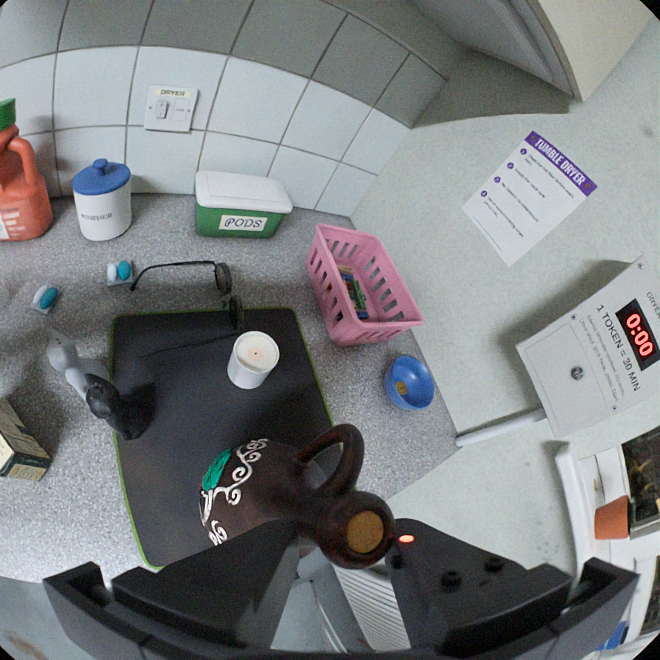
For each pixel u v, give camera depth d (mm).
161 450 240
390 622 491
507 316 374
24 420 164
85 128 245
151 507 201
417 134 474
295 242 540
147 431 243
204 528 214
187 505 221
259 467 165
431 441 420
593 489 241
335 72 334
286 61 295
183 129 340
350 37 270
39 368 203
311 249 482
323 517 82
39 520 118
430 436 425
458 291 453
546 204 287
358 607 656
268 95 347
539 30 91
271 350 315
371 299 542
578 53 87
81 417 211
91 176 261
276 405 335
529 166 294
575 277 268
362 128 462
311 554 912
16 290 215
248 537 81
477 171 379
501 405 384
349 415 380
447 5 158
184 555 186
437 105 410
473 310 429
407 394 445
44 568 85
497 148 334
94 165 246
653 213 139
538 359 274
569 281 277
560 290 291
